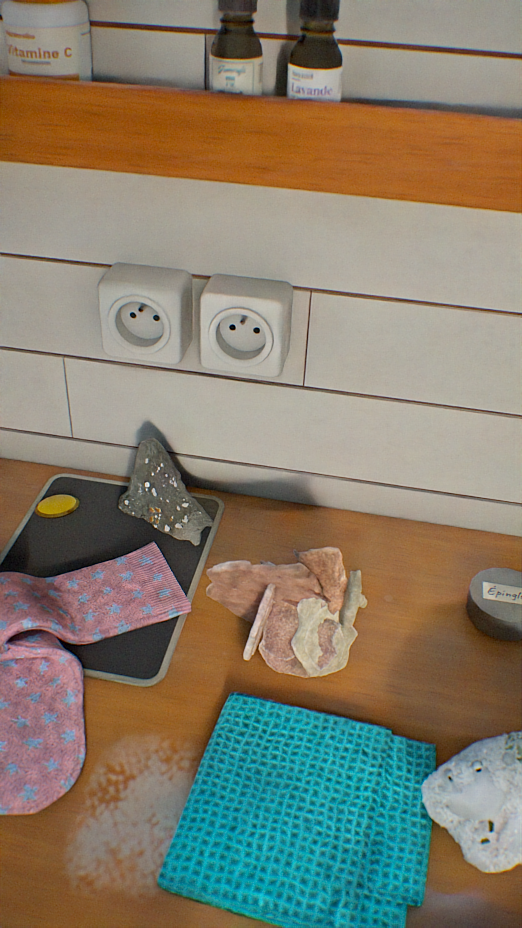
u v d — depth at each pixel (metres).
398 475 0.739
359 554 0.722
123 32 0.567
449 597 0.685
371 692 0.607
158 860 0.502
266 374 0.662
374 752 0.556
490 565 0.716
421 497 0.748
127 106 0.485
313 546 0.728
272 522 0.751
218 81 0.514
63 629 0.612
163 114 0.484
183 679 0.611
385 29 0.536
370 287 0.641
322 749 0.556
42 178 0.641
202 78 0.575
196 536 0.708
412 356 0.669
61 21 0.502
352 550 0.726
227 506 0.767
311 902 0.479
